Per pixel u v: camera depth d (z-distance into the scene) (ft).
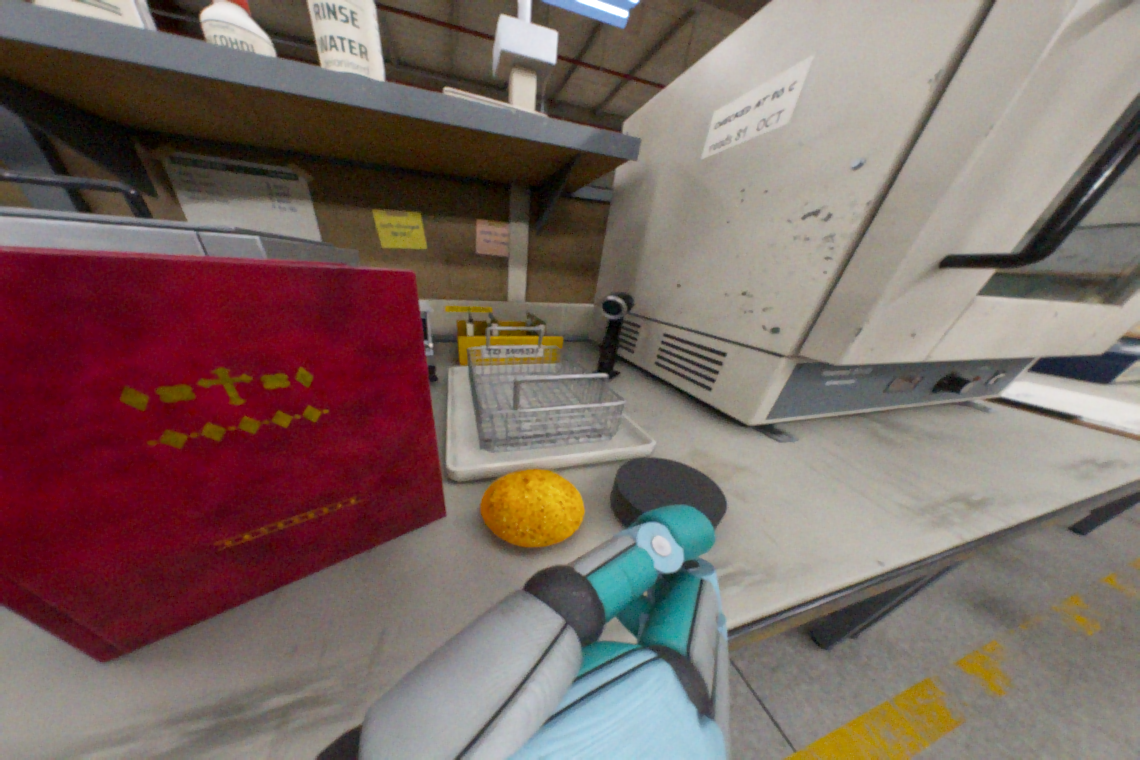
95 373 0.308
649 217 1.664
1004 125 0.620
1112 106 0.673
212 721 0.392
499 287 2.546
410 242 2.202
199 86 1.125
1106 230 1.335
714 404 1.326
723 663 0.289
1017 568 3.514
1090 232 1.369
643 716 0.180
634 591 0.270
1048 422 1.559
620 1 5.691
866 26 0.777
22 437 0.300
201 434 0.381
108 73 1.078
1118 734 2.201
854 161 0.810
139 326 0.311
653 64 10.530
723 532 0.741
